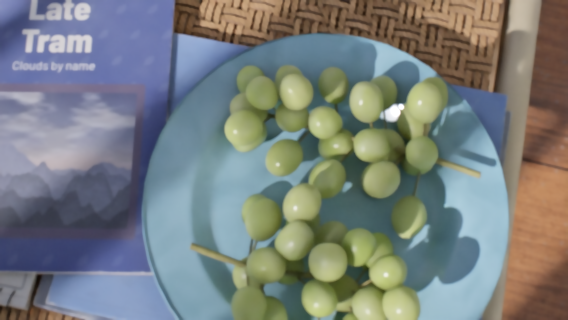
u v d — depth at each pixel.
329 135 0.637
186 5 0.749
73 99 0.700
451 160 0.659
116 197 0.669
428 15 0.736
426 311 0.619
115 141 0.686
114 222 0.662
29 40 0.720
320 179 0.637
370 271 0.598
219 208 0.663
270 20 0.741
